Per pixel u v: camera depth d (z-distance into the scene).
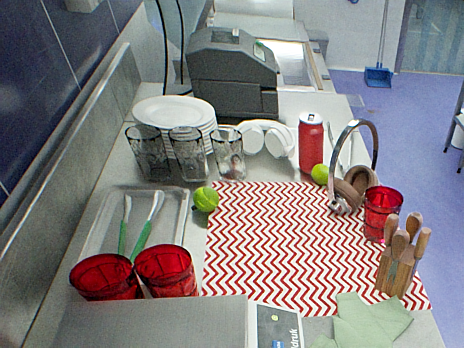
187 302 0.523
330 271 0.721
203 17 1.125
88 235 0.675
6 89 0.605
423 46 5.096
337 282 0.704
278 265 0.714
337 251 0.761
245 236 0.755
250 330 0.525
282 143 0.916
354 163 1.001
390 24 3.871
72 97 0.808
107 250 0.684
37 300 0.584
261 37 1.637
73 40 0.832
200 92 1.013
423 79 4.235
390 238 0.628
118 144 0.917
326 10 3.685
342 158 1.010
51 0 0.756
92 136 0.808
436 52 4.989
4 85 0.601
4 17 0.613
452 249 2.300
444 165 2.984
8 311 0.520
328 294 0.681
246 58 0.969
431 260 2.207
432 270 2.151
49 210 0.633
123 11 1.151
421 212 2.517
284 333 0.554
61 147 0.700
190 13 3.062
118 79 0.976
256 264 0.708
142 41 1.311
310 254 0.745
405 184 2.723
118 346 0.465
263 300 0.653
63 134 0.761
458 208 2.605
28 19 0.677
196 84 0.995
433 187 2.745
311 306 0.658
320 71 1.470
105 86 0.894
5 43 0.611
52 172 0.652
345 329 0.609
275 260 0.721
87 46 0.896
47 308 0.589
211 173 0.886
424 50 4.979
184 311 0.512
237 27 1.698
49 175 0.643
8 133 0.601
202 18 1.127
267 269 0.703
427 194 2.672
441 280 2.106
